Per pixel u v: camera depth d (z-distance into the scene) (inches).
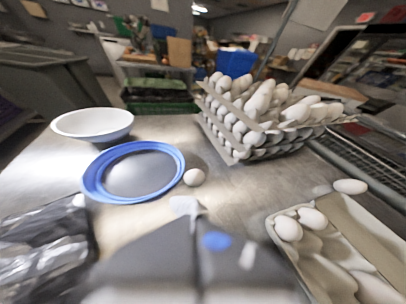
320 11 18.91
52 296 4.45
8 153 42.78
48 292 4.49
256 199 9.28
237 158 10.50
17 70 29.37
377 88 62.78
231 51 88.10
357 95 45.18
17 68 28.98
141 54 55.55
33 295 4.36
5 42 69.59
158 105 30.20
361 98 42.90
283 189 10.32
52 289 4.56
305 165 13.06
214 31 364.78
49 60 34.03
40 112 41.72
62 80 34.54
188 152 12.17
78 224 6.10
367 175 13.70
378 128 28.38
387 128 25.09
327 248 7.16
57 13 82.38
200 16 375.40
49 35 89.68
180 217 2.91
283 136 10.04
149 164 10.17
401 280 6.64
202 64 150.93
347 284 5.30
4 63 27.63
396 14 93.37
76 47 98.54
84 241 5.65
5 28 68.89
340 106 8.14
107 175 9.03
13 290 4.36
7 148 44.25
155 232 1.97
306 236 6.70
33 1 76.35
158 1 88.83
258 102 7.51
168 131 14.40
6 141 46.51
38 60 34.09
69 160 9.67
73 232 5.86
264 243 7.20
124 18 50.28
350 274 5.93
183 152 12.07
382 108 98.95
